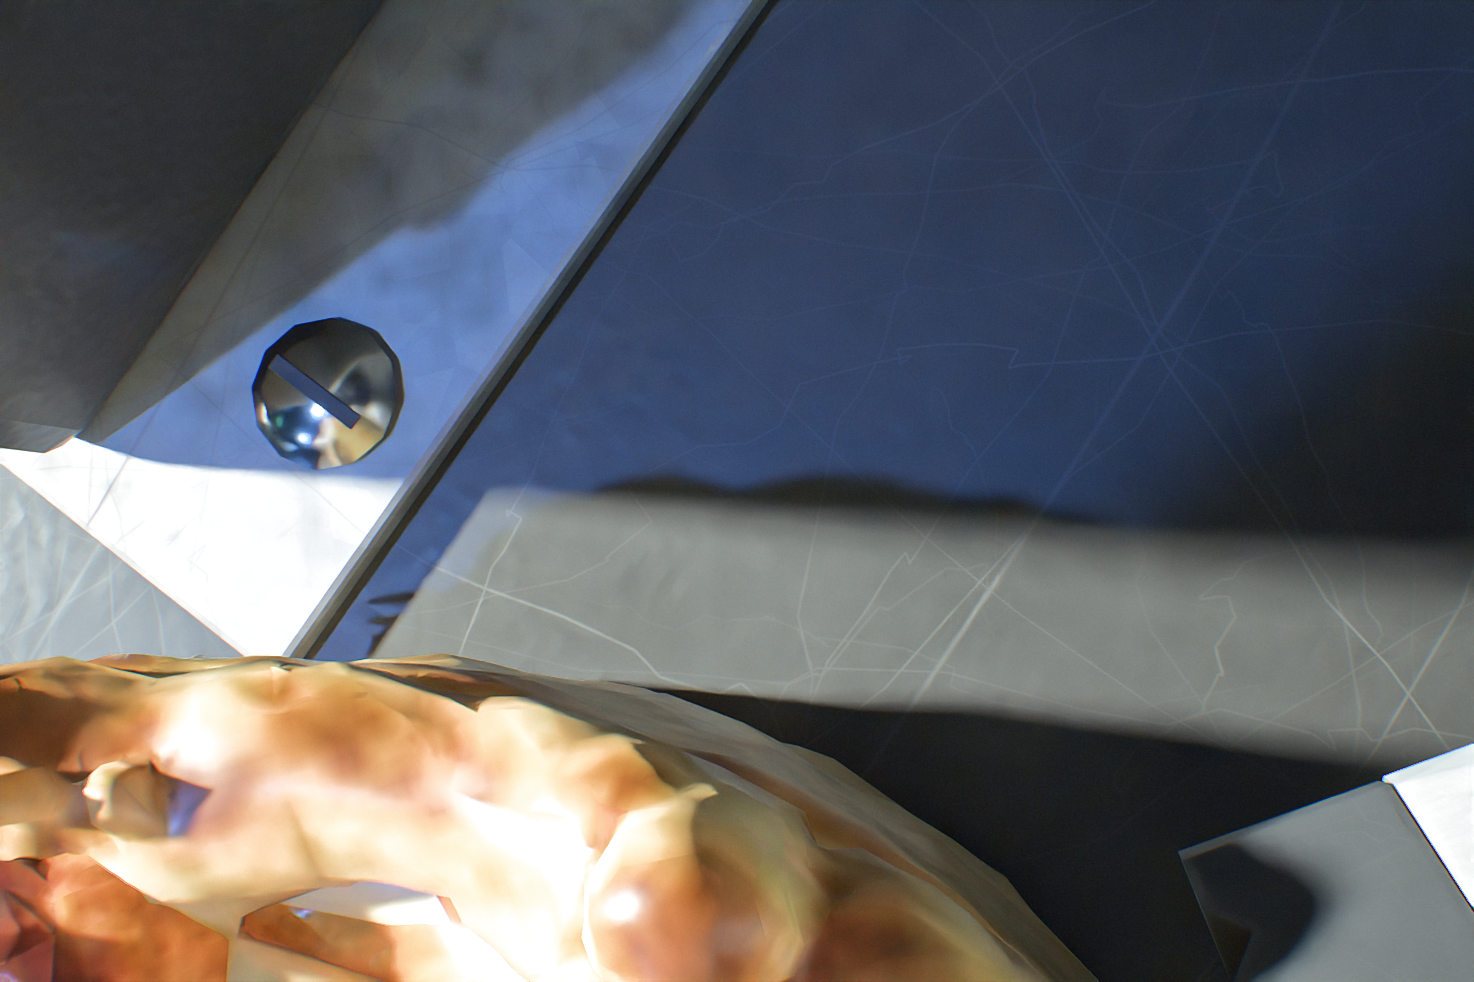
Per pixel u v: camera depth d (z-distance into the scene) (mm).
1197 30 107
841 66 111
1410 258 104
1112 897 105
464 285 112
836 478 110
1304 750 103
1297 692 104
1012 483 108
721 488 111
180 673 73
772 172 111
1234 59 106
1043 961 76
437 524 115
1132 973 105
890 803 98
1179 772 105
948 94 110
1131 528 106
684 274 112
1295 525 104
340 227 114
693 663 111
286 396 111
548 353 114
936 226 109
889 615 109
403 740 66
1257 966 63
